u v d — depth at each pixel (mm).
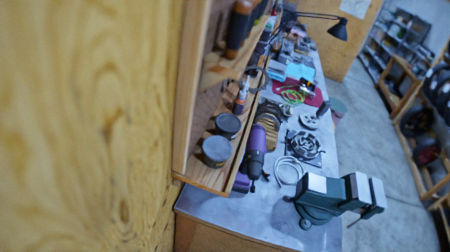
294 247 631
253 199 751
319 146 974
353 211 684
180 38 292
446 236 1551
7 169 92
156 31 222
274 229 673
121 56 179
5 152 89
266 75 846
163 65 273
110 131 203
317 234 675
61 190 148
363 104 3392
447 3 2391
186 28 278
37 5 83
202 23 267
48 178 131
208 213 682
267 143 926
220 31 395
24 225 109
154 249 619
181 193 718
